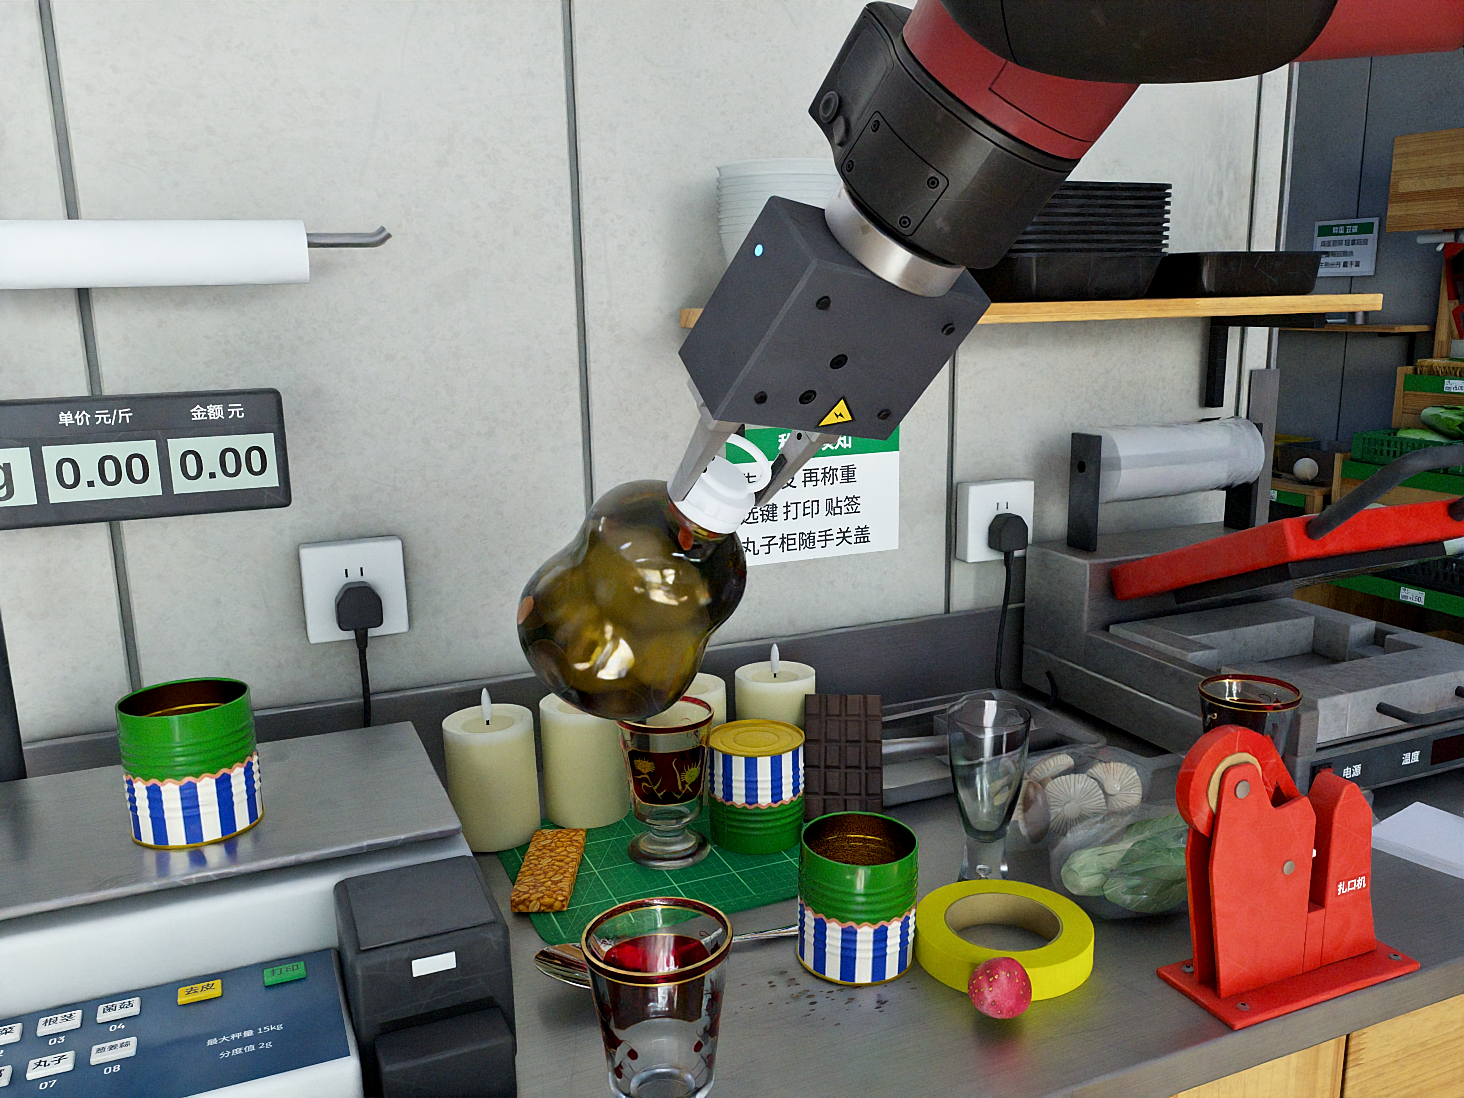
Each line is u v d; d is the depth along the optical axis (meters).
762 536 1.233
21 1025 0.677
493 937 0.692
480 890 0.731
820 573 1.283
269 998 0.705
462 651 1.145
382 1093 0.655
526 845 1.013
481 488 1.122
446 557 1.121
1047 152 0.433
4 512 0.841
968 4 0.309
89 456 0.855
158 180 0.969
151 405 0.864
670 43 1.111
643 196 1.129
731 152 1.154
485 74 1.052
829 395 0.520
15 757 0.883
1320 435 4.590
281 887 0.747
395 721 1.108
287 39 0.986
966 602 1.366
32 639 0.998
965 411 1.316
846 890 0.788
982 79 0.413
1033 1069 0.715
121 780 0.875
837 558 1.288
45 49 0.928
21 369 0.957
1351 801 0.783
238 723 0.777
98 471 0.859
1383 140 4.220
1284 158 1.426
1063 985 0.788
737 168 1.160
